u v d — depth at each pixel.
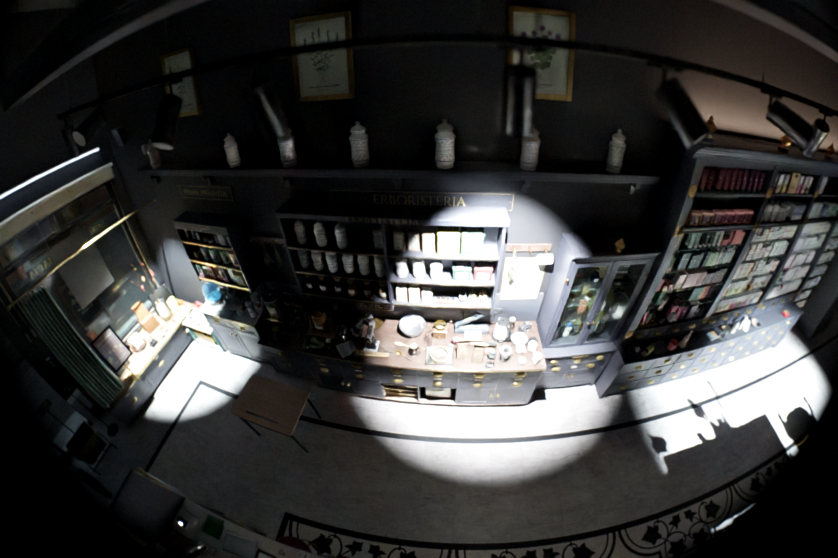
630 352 2.352
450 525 1.561
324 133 2.234
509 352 2.360
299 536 1.360
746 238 1.830
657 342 2.369
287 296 3.040
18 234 1.256
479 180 2.267
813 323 1.971
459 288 2.709
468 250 2.332
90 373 1.510
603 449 2.007
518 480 1.904
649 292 2.135
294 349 2.697
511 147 2.136
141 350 2.468
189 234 2.762
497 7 1.746
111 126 2.424
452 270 2.547
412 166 2.136
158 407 2.192
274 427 1.941
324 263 2.707
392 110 2.114
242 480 1.743
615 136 1.880
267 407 2.115
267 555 0.858
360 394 2.803
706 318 2.239
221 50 2.007
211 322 2.911
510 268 2.504
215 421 2.275
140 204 2.849
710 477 1.262
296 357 2.734
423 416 2.656
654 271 2.084
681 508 1.132
